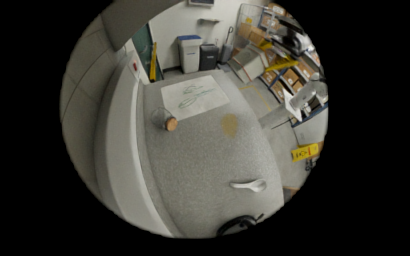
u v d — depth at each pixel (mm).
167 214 131
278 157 908
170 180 220
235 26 1231
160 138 297
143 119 327
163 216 110
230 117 347
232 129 320
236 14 961
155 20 855
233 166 246
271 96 1616
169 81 450
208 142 295
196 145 289
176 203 171
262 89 1713
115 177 65
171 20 948
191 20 1034
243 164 246
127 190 70
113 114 119
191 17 980
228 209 149
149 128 315
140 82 378
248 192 180
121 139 122
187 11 861
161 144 286
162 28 1029
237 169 238
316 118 520
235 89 431
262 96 1594
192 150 280
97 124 94
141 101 352
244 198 168
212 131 317
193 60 1535
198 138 303
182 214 143
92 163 55
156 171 232
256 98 1555
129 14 99
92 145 71
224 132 314
